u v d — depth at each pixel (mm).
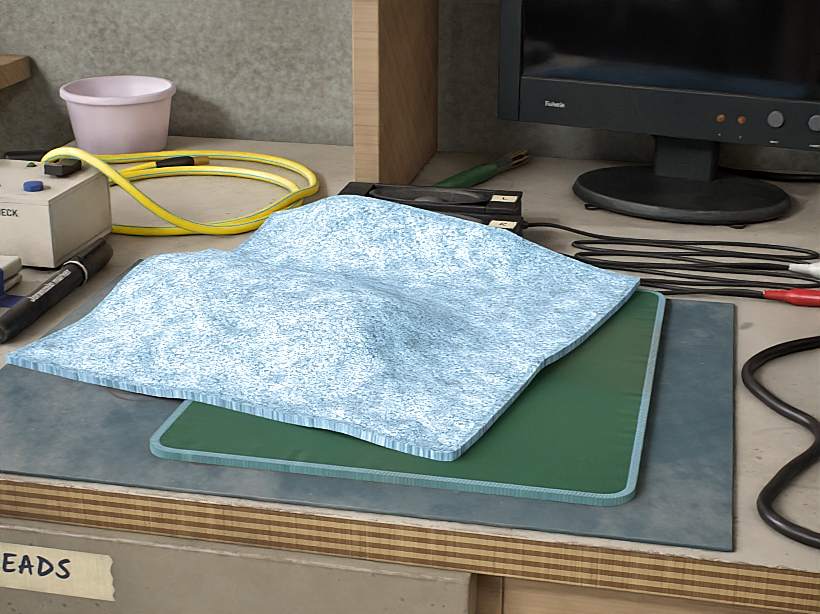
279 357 669
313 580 566
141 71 1165
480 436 615
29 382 680
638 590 542
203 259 768
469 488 575
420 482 579
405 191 915
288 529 568
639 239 894
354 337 674
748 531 550
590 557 541
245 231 912
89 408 652
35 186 836
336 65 1126
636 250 881
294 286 724
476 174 1016
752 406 660
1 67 1136
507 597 572
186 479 585
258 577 572
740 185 969
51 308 782
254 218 926
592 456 598
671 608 557
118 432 628
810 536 536
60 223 836
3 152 1220
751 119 917
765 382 686
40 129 1204
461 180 999
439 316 719
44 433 627
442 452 592
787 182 1031
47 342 717
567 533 547
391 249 823
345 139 1146
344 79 1128
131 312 735
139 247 885
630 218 945
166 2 1140
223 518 573
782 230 920
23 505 593
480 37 1092
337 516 561
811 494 578
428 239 822
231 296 719
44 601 600
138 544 579
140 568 583
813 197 994
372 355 668
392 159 965
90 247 826
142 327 714
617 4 933
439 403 634
